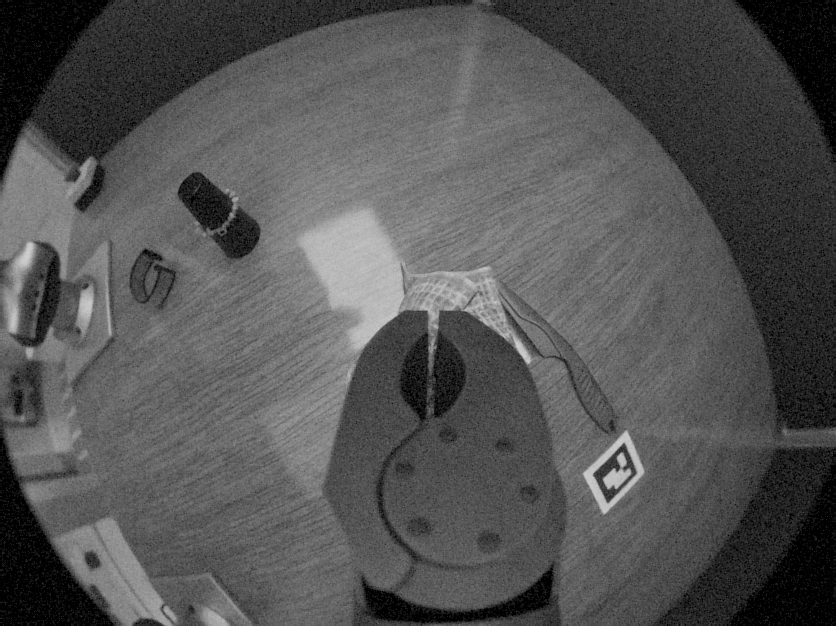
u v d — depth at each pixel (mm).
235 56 329
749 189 216
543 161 296
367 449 72
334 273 247
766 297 247
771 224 198
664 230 291
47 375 852
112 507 154
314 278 245
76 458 766
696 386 242
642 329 254
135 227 246
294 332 232
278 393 219
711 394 241
